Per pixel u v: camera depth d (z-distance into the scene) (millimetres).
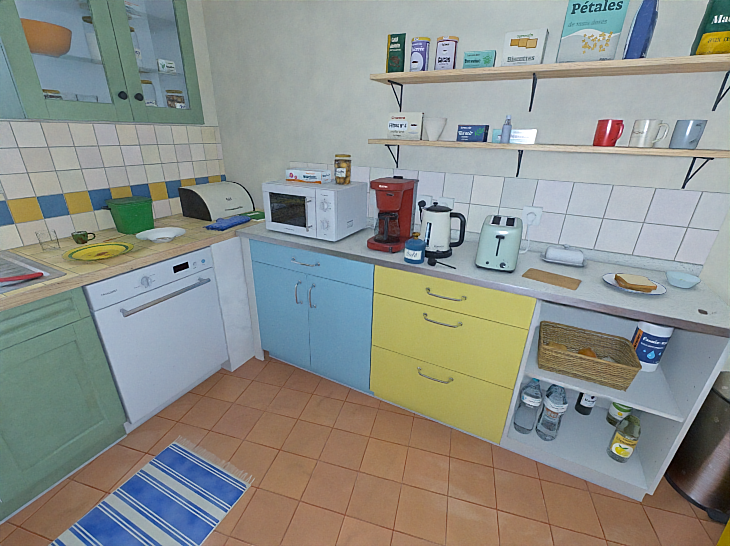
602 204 1497
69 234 1740
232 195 2255
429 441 1710
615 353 1516
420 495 1455
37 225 1621
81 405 1427
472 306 1435
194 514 1360
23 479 1297
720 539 1260
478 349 1491
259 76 2097
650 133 1244
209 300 1890
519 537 1311
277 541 1281
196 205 2102
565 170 1527
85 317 1377
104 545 1253
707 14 1093
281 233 1889
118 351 1503
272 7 1906
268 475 1524
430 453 1646
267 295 2022
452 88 1626
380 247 1614
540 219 1596
